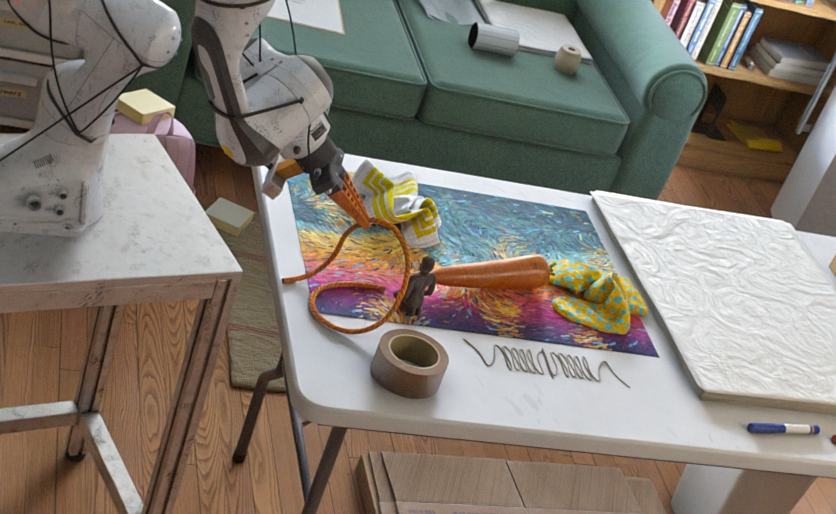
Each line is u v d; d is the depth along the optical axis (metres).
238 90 1.862
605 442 2.143
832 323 2.620
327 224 2.403
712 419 2.273
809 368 2.457
